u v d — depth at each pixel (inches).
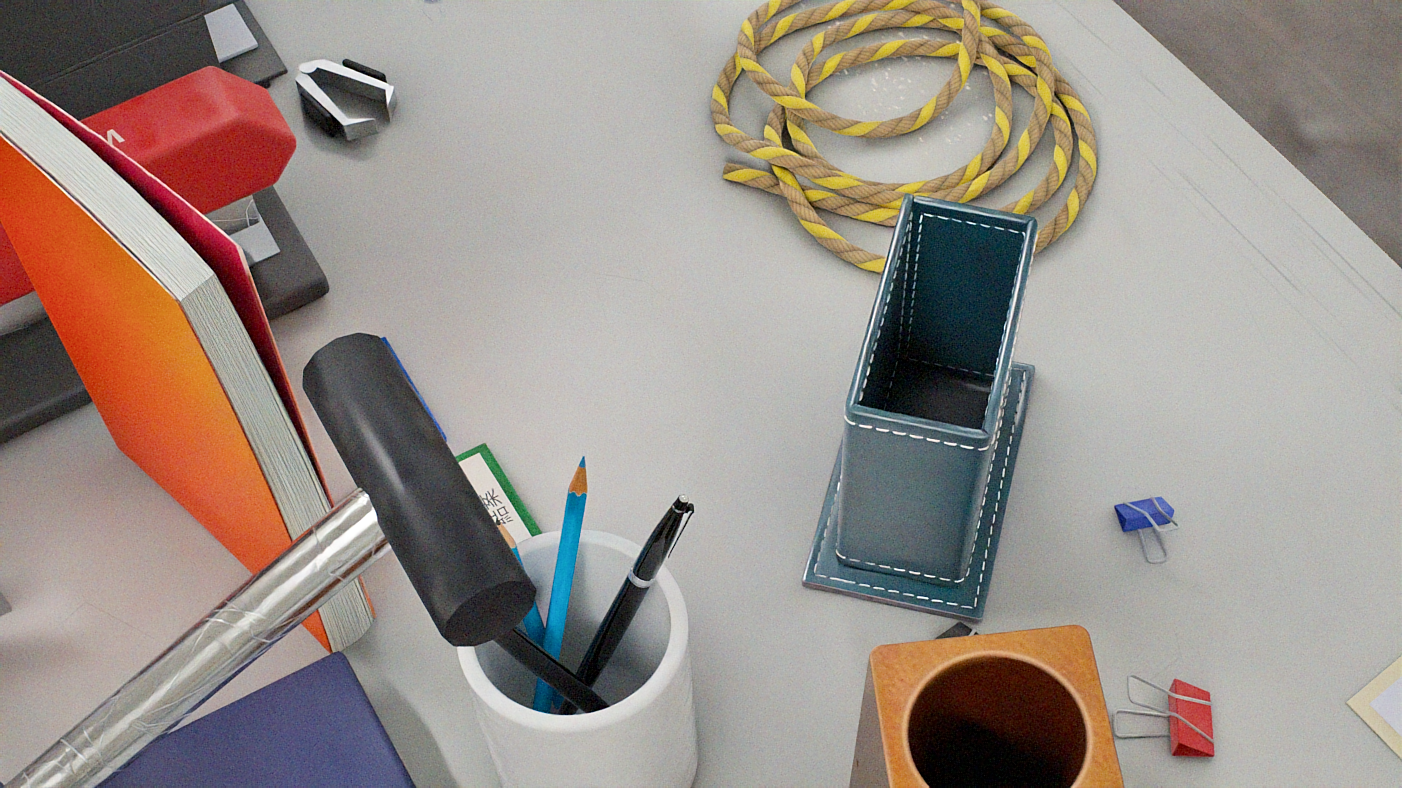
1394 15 74.69
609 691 23.72
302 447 21.35
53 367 27.20
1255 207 29.25
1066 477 26.08
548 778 20.89
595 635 21.62
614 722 19.72
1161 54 31.60
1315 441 26.31
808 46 31.16
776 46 31.97
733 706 24.00
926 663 19.51
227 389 19.50
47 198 19.95
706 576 25.27
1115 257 28.66
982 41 31.00
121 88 29.96
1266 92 71.82
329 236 29.51
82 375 25.23
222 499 23.83
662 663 20.09
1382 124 70.56
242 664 17.51
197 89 26.18
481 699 20.00
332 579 17.31
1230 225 29.02
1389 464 25.99
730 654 24.49
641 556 20.37
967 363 26.71
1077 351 27.51
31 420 26.81
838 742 23.61
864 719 20.46
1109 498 25.83
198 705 17.68
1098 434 26.53
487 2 33.00
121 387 23.94
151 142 25.53
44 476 26.68
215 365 19.10
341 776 22.59
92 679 24.49
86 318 22.71
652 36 32.25
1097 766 18.66
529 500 26.16
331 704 23.23
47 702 24.27
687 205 29.65
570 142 30.65
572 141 30.66
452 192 30.02
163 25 29.48
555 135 30.76
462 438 26.88
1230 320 27.79
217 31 32.29
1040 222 29.17
